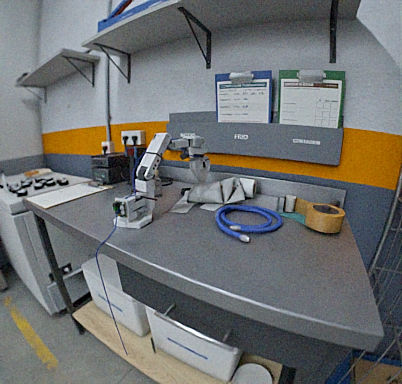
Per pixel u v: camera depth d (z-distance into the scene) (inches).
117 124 44.92
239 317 12.81
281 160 30.57
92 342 38.71
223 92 30.13
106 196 30.09
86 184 36.54
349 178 26.41
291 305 10.90
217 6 21.57
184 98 35.19
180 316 15.88
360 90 22.36
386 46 18.74
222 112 31.61
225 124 32.12
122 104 42.55
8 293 47.25
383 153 23.17
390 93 20.51
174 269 14.25
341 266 14.22
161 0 22.36
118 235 18.66
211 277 13.53
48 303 40.34
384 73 20.08
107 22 27.60
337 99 23.16
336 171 27.07
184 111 35.96
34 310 43.90
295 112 26.55
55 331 39.40
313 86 23.95
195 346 26.40
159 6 21.76
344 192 26.64
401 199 21.78
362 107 22.92
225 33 28.29
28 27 49.90
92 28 40.84
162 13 23.14
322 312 10.16
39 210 24.52
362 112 23.11
